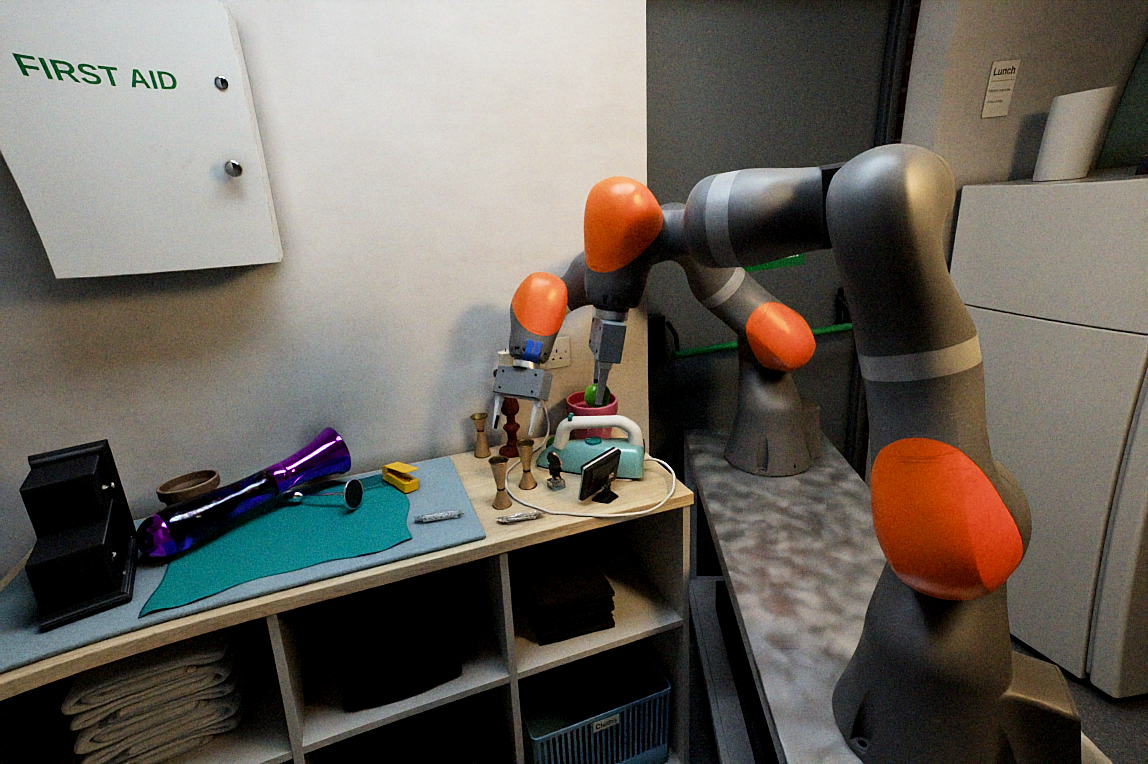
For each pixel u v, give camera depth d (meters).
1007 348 2.010
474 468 1.633
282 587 1.195
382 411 1.621
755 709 1.556
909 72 2.068
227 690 1.305
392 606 1.500
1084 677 2.023
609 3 1.553
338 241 1.478
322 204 1.446
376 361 1.582
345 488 1.400
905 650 0.880
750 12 1.887
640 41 1.604
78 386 1.379
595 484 1.428
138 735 1.266
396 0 1.392
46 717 1.386
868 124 2.140
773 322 1.609
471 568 1.768
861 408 2.431
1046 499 1.982
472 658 1.482
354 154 1.442
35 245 1.296
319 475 1.494
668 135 1.898
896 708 0.898
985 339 2.070
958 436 0.772
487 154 1.544
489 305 1.646
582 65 1.569
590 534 1.937
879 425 0.829
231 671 1.345
